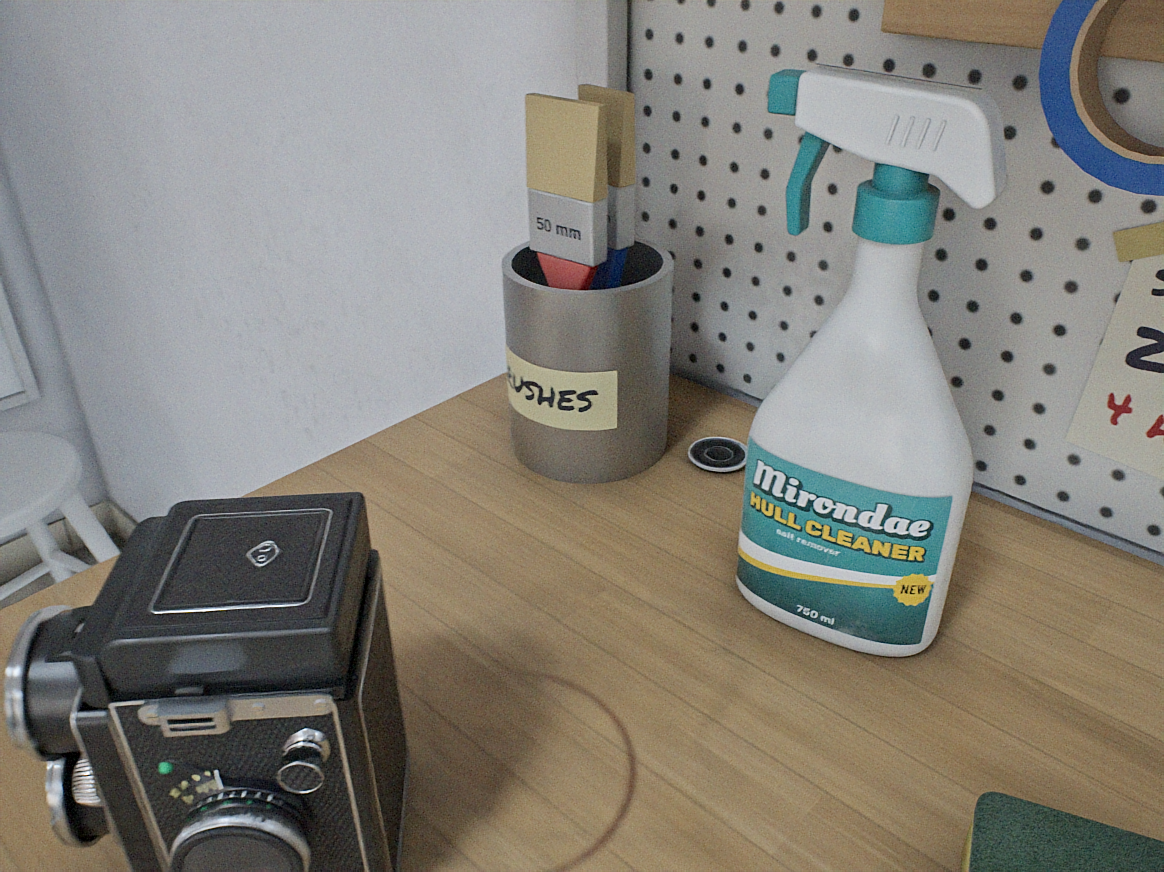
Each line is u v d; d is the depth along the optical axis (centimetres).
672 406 70.8
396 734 39.5
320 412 122.6
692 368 74.7
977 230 55.2
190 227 128.0
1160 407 52.0
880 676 47.5
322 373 118.2
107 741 31.4
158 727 30.9
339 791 33.0
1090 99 42.8
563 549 56.5
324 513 34.6
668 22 64.1
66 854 39.8
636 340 58.0
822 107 39.2
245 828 30.8
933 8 50.2
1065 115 42.7
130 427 178.5
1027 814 36.9
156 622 29.9
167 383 156.4
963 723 44.9
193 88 112.9
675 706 46.1
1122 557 55.1
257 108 104.9
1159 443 52.8
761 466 47.3
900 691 46.7
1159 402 52.0
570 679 47.7
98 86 130.8
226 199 117.9
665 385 62.5
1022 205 53.0
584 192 55.0
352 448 66.5
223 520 34.4
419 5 80.9
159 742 31.3
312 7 91.2
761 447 47.0
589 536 57.6
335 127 96.1
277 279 116.8
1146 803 41.1
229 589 31.2
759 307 68.0
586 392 58.9
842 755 43.5
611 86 66.5
